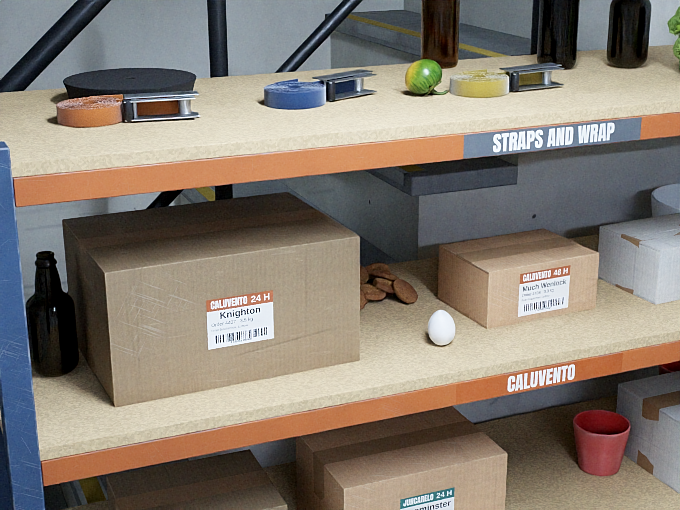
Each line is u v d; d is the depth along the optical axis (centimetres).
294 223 172.8
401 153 154.5
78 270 169.7
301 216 176.3
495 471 190.7
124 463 151.8
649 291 195.6
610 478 214.1
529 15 258.0
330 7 308.7
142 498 181.0
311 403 160.8
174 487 184.2
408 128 154.1
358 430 198.7
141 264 154.8
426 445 193.3
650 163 241.0
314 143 149.3
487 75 177.4
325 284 166.5
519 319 186.9
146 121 157.5
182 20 294.0
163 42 293.7
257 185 292.6
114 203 301.1
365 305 195.4
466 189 225.0
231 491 183.0
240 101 171.4
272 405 158.5
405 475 183.7
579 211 237.4
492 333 183.1
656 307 193.8
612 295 199.4
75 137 148.0
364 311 192.7
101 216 177.0
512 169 227.7
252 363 165.2
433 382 167.9
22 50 280.7
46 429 151.9
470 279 187.0
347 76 173.3
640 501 206.2
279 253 161.8
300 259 163.6
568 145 164.7
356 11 312.0
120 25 288.2
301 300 165.6
